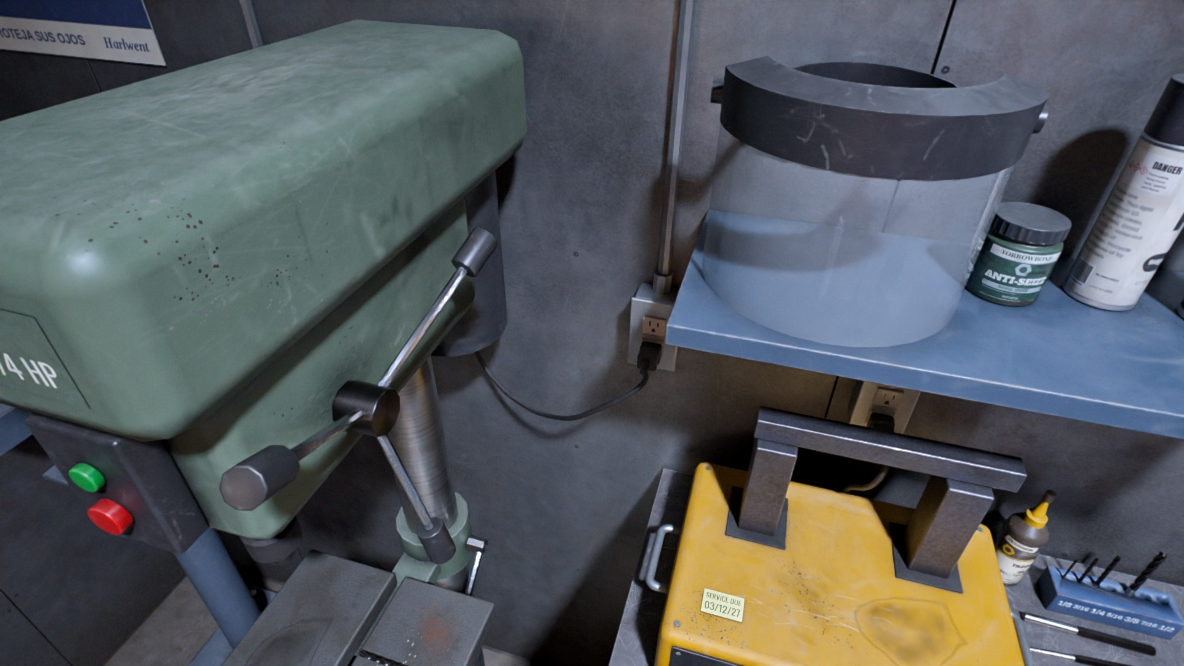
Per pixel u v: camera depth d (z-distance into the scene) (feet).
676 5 2.344
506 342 3.547
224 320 1.212
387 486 4.717
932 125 1.535
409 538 3.109
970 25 2.123
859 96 1.589
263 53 1.949
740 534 2.832
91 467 1.401
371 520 5.061
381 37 2.169
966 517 2.449
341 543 5.419
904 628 2.493
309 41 2.100
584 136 2.733
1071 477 2.992
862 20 2.203
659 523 3.401
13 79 3.497
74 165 1.183
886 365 1.879
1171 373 1.855
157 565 5.932
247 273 1.247
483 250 1.956
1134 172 1.939
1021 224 2.007
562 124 2.731
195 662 5.513
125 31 3.090
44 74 3.413
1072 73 2.117
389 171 1.648
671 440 3.608
